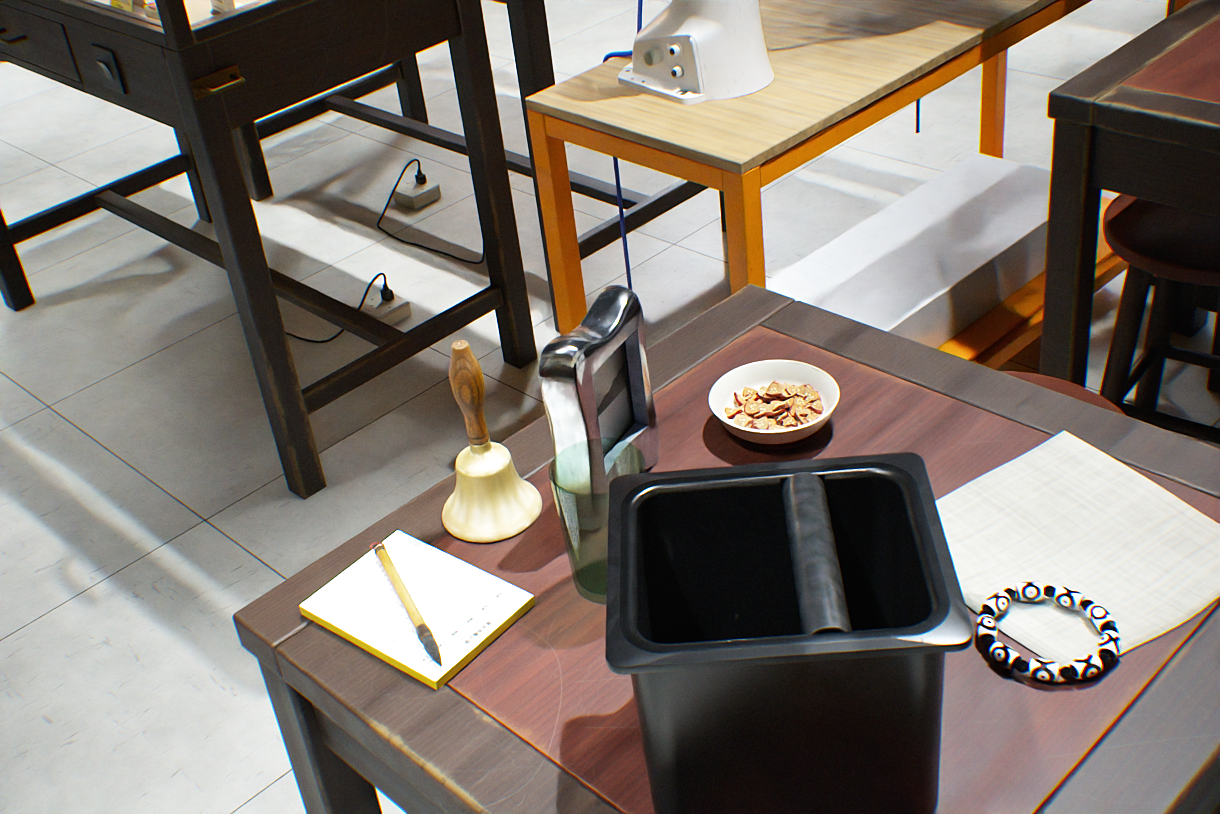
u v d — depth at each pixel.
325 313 2.683
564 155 2.054
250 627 1.080
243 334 3.008
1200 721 0.895
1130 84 1.731
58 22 2.314
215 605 2.267
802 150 1.823
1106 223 2.036
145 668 2.162
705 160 1.789
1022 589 0.994
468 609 1.052
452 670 1.005
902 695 0.796
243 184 2.193
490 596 1.062
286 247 3.339
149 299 3.197
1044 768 0.880
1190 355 2.230
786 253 3.023
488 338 2.872
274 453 2.613
